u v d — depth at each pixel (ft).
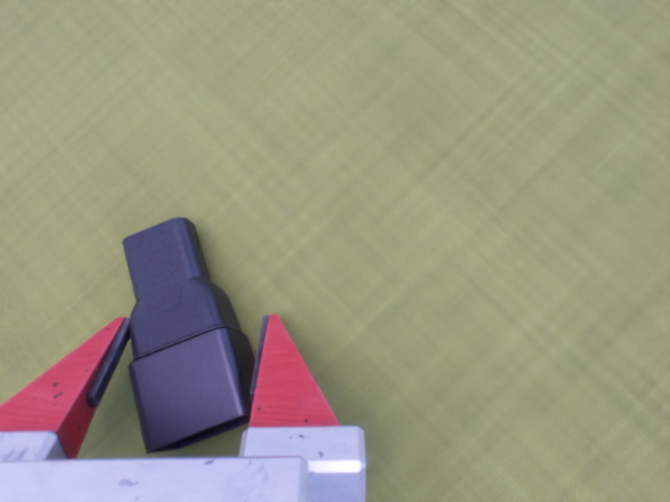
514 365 0.542
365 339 0.568
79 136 0.665
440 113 0.606
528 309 0.551
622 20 0.599
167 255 0.559
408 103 0.614
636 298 0.539
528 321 0.549
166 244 0.562
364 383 0.559
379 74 0.626
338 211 0.600
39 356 0.615
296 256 0.596
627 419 0.518
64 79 0.685
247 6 0.669
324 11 0.653
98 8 0.700
